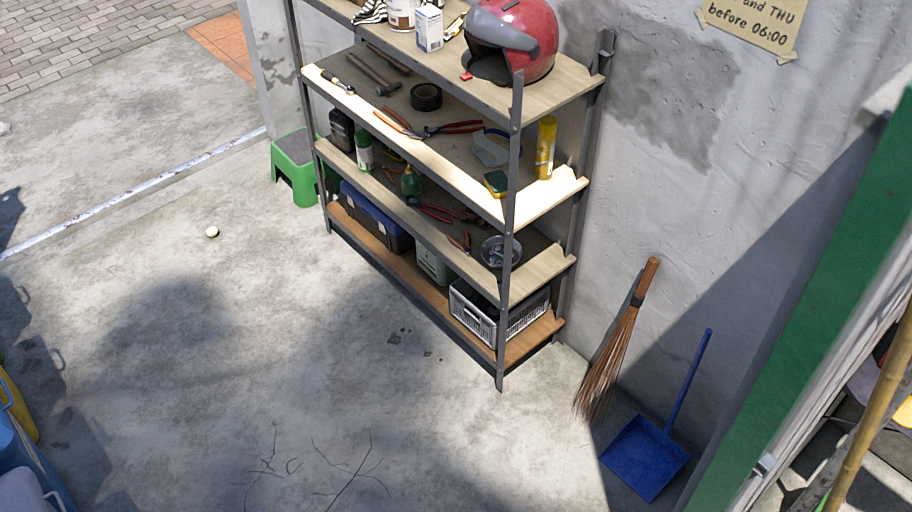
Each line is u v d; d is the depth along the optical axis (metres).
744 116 1.695
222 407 2.692
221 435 2.608
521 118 1.834
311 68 2.720
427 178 2.810
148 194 3.557
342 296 3.074
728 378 2.210
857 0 1.346
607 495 2.429
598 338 2.678
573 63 2.017
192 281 3.143
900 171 0.862
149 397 2.723
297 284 3.125
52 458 2.536
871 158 0.886
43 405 2.695
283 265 3.205
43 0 5.134
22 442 2.064
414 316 2.993
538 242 2.558
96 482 2.472
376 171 2.844
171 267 3.204
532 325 2.751
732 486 1.470
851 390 1.939
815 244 1.065
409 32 2.150
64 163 3.748
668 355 2.394
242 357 2.855
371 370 2.806
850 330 1.089
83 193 3.572
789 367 1.179
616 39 1.890
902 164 0.856
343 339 2.914
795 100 1.566
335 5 2.281
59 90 4.254
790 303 1.161
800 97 1.552
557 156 2.334
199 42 4.608
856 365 1.831
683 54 1.745
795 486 2.429
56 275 3.177
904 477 2.434
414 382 2.765
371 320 2.981
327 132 3.692
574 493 2.437
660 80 1.843
